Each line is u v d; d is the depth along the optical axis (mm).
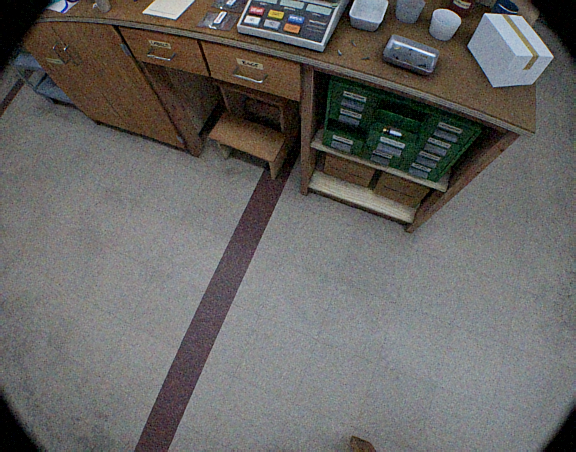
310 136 1106
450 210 1558
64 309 1449
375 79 724
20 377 1334
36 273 1516
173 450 1234
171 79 1253
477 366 1308
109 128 1807
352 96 866
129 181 1675
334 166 1422
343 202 1575
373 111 889
